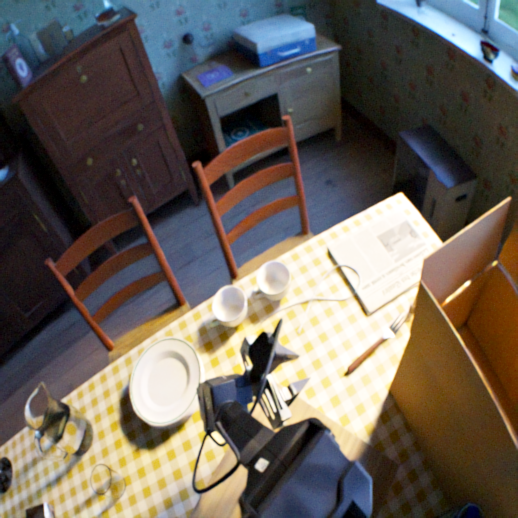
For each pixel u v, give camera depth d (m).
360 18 1.487
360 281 0.865
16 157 1.387
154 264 2.109
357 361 0.800
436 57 1.165
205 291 1.941
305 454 0.314
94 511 0.841
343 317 0.862
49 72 1.126
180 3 1.396
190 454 0.836
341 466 0.309
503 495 0.398
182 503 0.800
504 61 0.899
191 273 2.010
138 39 1.226
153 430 0.880
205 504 0.767
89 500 0.855
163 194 2.008
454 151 1.351
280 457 0.345
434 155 1.365
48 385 2.006
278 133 1.022
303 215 1.283
